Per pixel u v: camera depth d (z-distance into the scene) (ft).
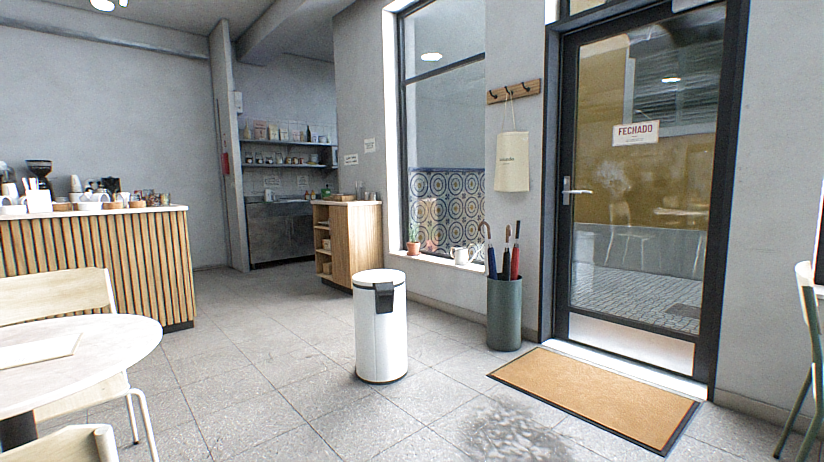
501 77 8.590
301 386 6.932
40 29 12.871
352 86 13.257
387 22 11.732
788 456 4.940
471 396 6.487
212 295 12.942
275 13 13.708
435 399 6.420
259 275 15.722
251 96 18.000
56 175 13.858
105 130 14.642
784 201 5.291
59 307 4.692
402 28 11.943
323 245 14.037
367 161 13.033
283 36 14.675
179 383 7.135
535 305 8.533
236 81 17.517
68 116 13.927
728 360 5.960
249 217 16.227
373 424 5.788
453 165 14.053
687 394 6.404
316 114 20.211
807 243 5.162
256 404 6.389
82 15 13.933
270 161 18.023
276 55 16.780
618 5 6.675
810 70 4.976
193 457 5.163
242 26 15.687
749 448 5.101
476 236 15.270
